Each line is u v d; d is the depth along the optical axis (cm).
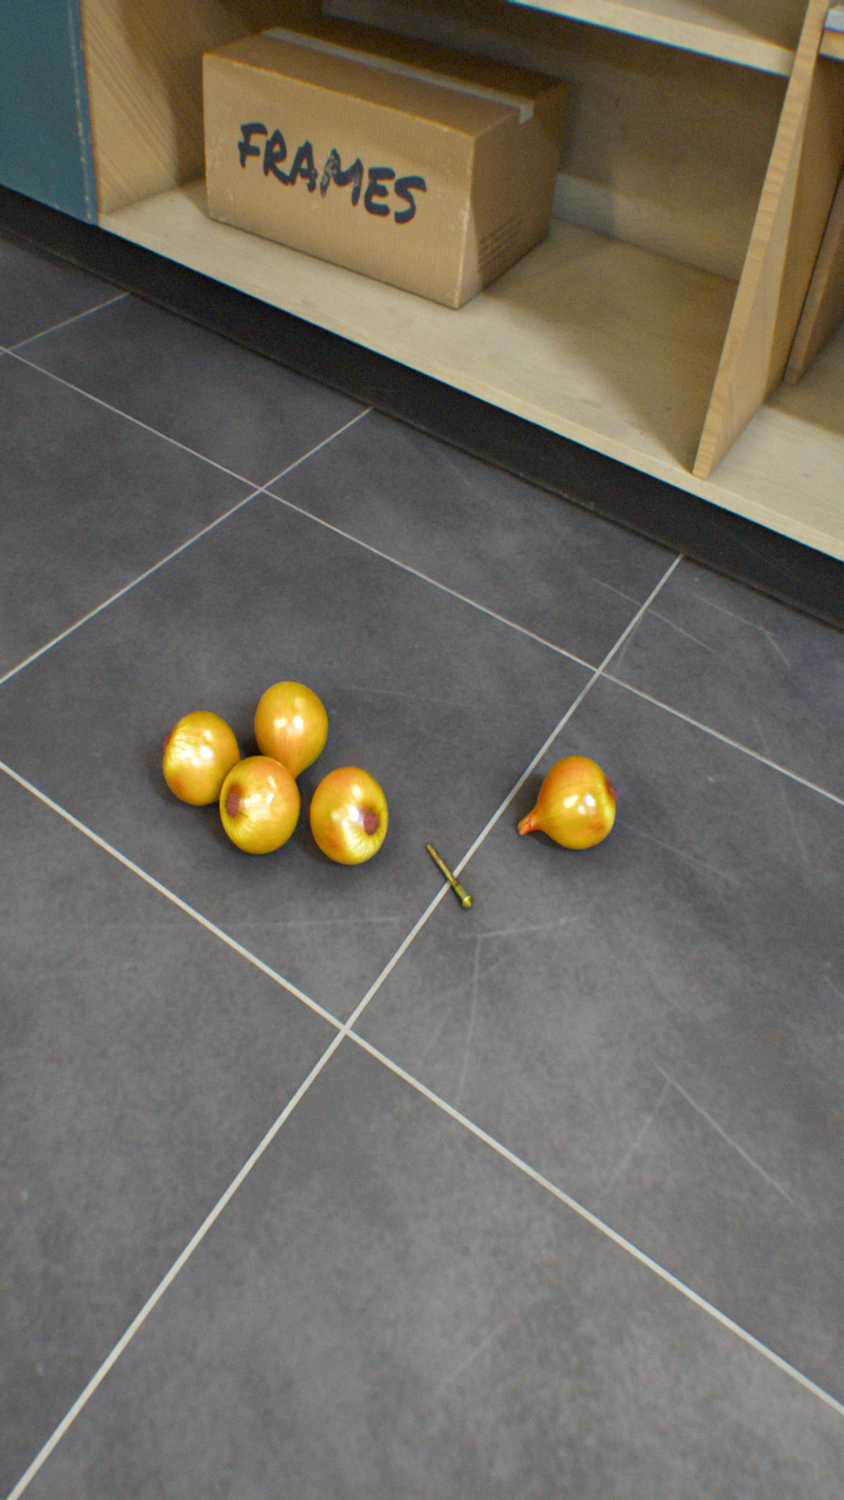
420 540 128.1
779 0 112.4
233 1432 62.5
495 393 129.8
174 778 91.8
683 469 120.2
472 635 116.5
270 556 123.1
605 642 117.8
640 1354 67.5
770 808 102.3
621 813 100.1
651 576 127.4
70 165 152.6
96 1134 74.1
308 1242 70.4
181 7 154.7
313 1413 63.6
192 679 107.4
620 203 166.1
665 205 162.2
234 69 144.4
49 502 126.4
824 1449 64.8
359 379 148.8
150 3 149.6
